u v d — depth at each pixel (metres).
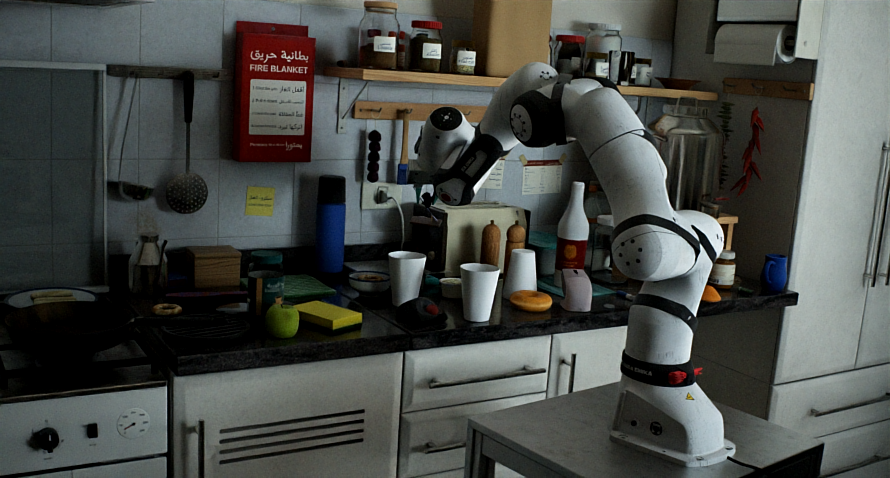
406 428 2.026
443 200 2.006
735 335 2.827
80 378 1.691
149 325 1.765
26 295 2.005
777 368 2.700
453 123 1.980
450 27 2.561
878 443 3.071
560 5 2.747
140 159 2.198
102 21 2.087
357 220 2.533
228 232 2.349
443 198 1.997
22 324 1.791
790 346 2.703
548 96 1.628
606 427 1.606
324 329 1.933
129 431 1.701
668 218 1.469
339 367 1.907
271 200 2.391
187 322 1.761
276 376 1.836
